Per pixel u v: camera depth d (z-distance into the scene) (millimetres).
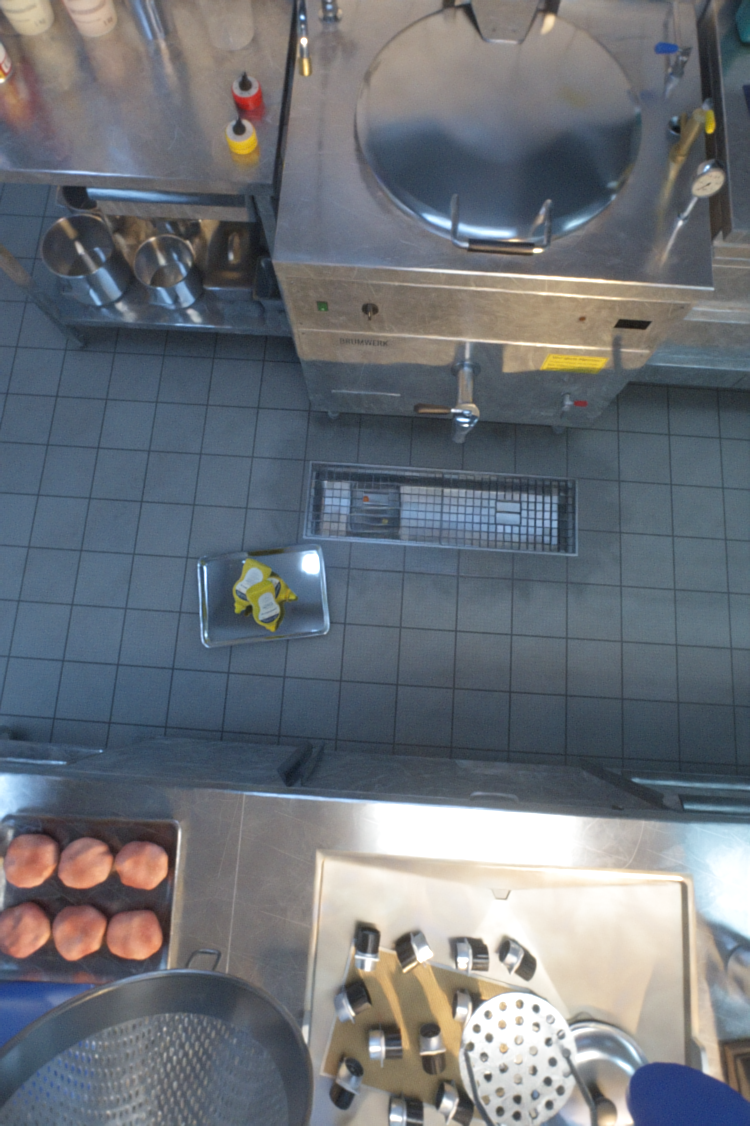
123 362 2172
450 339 1486
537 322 1387
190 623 1983
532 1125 431
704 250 1238
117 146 1351
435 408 1517
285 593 1952
